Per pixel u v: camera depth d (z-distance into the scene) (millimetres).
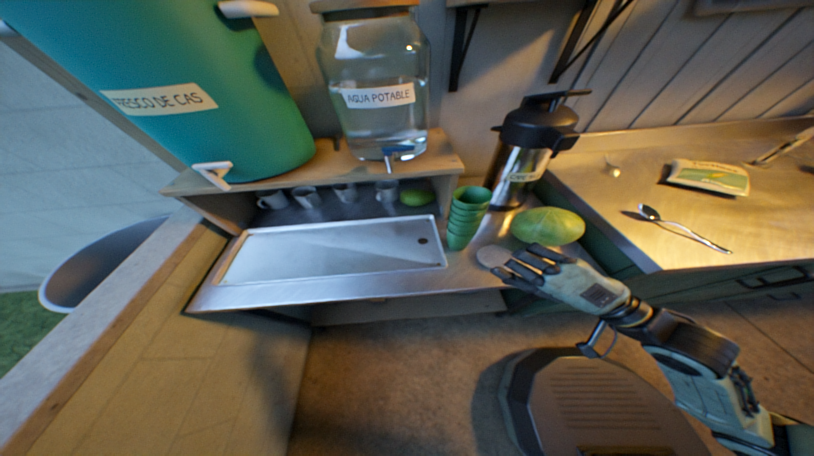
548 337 1089
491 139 732
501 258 549
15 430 305
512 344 1076
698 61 559
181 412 511
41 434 325
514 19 467
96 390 385
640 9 467
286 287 551
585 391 746
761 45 542
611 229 520
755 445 333
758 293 934
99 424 383
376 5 285
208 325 607
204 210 572
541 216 516
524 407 738
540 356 864
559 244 515
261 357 788
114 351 414
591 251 597
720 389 275
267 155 445
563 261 306
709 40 521
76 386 361
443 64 531
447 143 581
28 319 1333
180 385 517
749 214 515
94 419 378
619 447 645
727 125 718
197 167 380
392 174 490
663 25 489
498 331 1123
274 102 406
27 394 335
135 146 663
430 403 931
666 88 615
